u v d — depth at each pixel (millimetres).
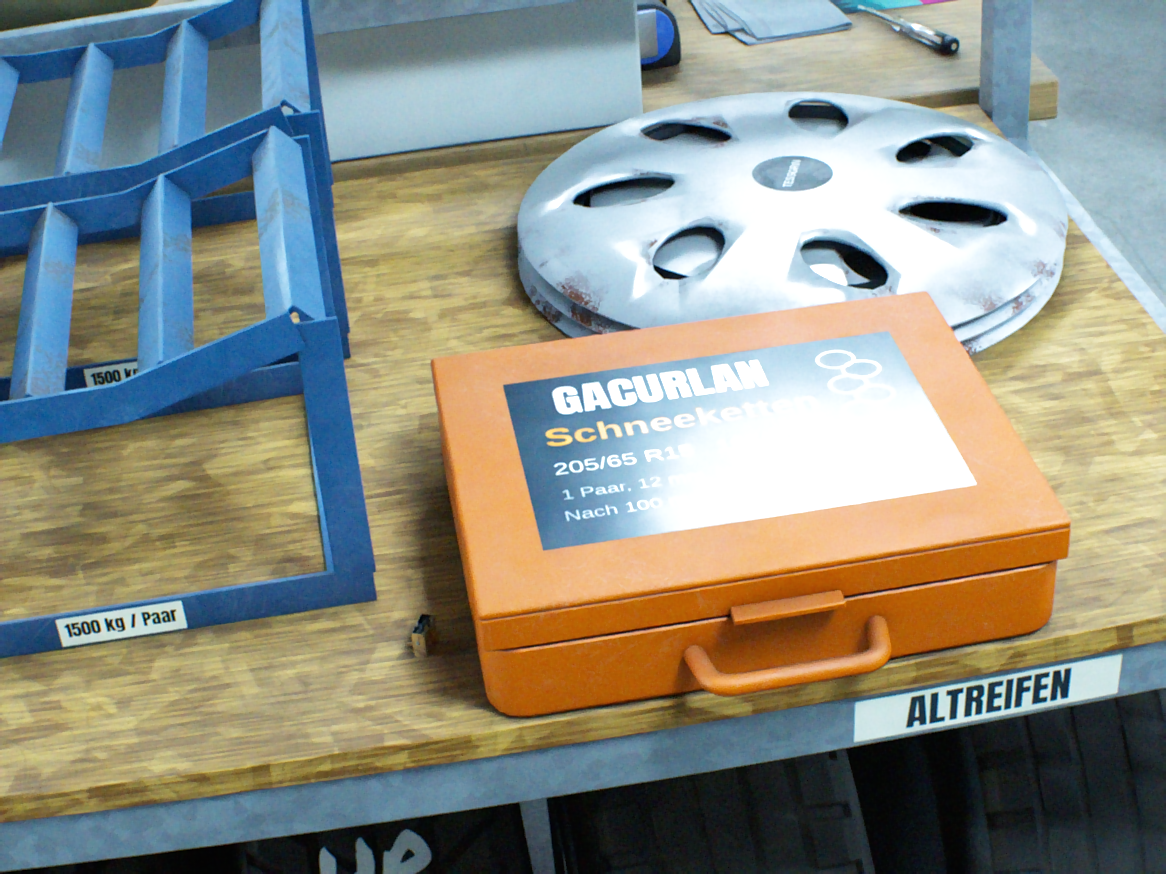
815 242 1382
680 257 1380
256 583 1112
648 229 1387
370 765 1033
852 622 1037
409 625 1112
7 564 1182
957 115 1643
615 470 1091
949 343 1184
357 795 1047
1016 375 1293
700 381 1164
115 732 1046
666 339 1207
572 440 1119
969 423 1109
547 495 1075
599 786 1073
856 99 1571
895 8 1859
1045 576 1046
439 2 1511
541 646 1011
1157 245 3282
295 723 1046
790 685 1007
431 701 1055
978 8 1851
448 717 1044
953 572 1031
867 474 1073
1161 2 4236
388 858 1304
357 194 1582
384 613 1122
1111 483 1183
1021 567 1040
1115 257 1462
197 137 1294
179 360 1020
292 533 1193
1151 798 1348
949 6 1858
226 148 1217
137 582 1160
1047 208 1403
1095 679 1094
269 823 1048
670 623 1017
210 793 1026
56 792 1009
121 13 1479
